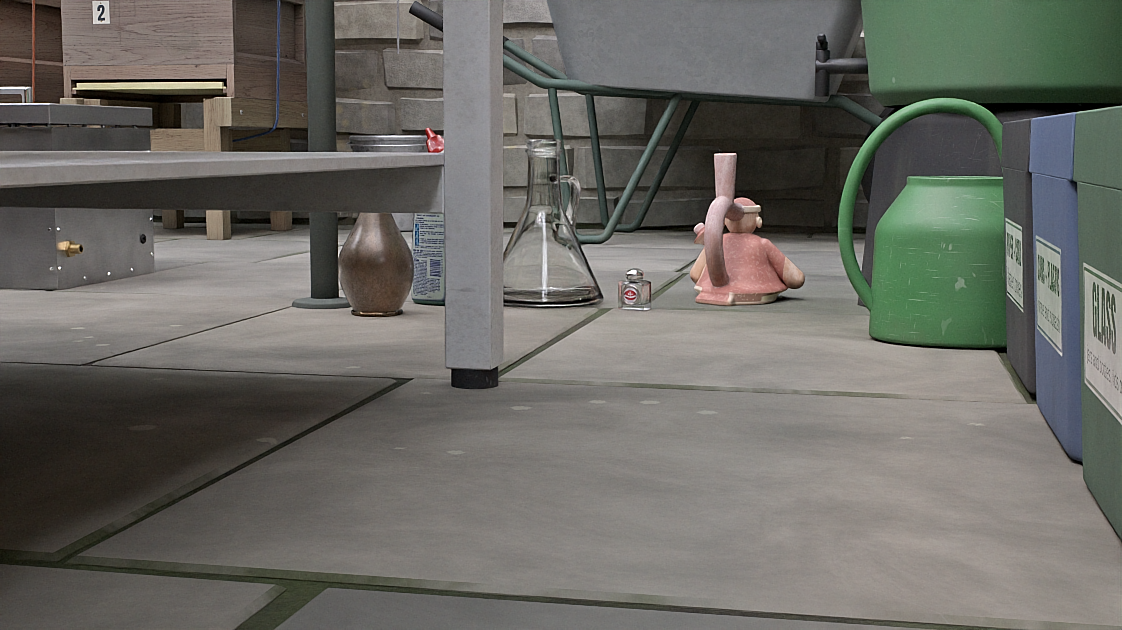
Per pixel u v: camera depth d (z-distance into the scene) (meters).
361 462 1.107
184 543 0.884
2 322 1.939
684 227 3.977
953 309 1.715
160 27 3.488
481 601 0.777
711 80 3.330
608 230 3.429
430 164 1.374
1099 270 0.931
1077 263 1.077
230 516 0.947
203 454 1.134
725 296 2.168
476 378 1.432
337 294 2.143
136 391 1.415
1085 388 1.008
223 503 0.981
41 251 2.357
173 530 0.913
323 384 1.460
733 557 0.858
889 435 1.214
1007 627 0.745
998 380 1.497
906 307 1.740
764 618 0.750
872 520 0.942
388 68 4.113
